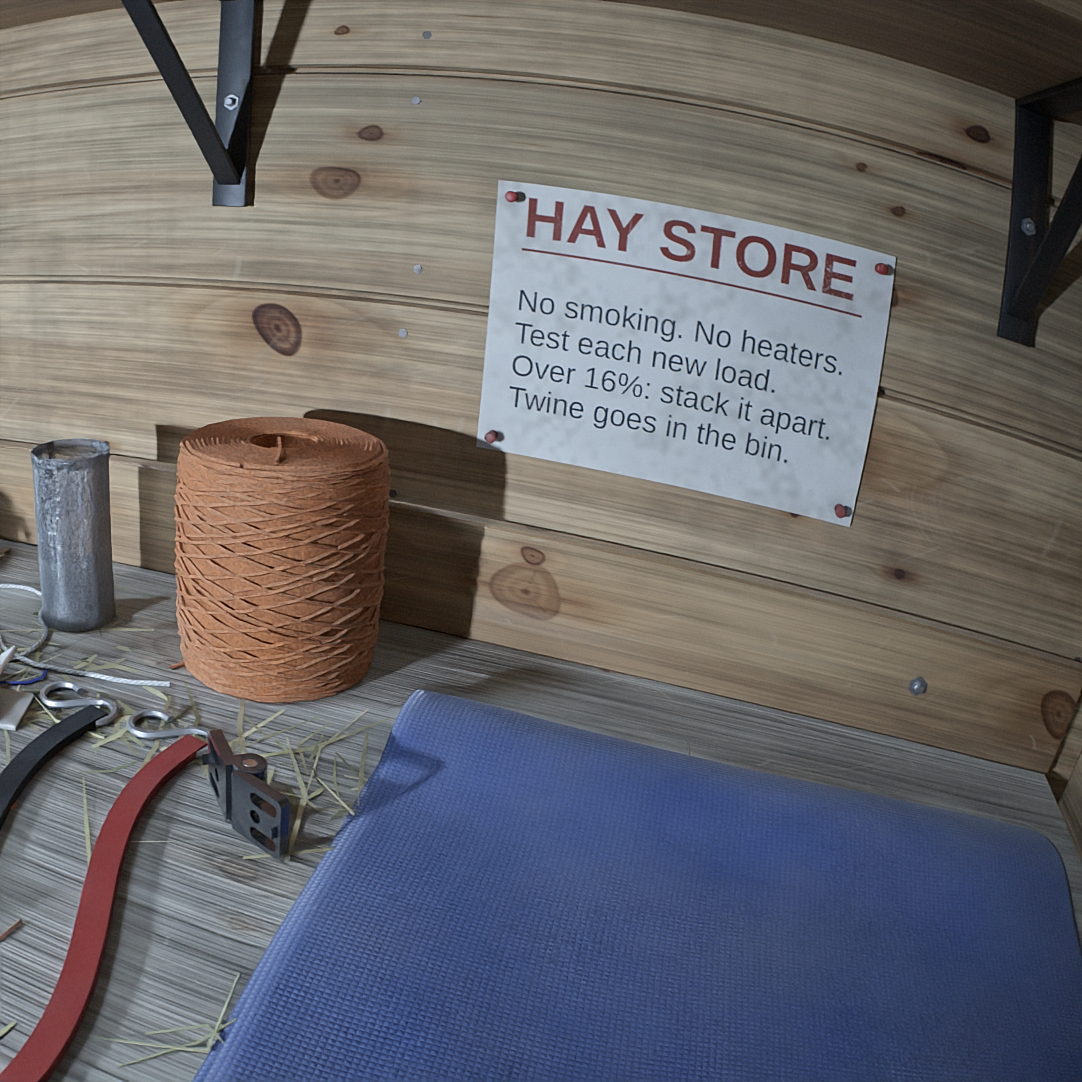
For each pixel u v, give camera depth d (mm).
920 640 606
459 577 743
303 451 621
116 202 739
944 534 587
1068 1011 367
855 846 499
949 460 563
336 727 639
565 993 424
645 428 654
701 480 652
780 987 419
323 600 630
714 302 591
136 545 853
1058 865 460
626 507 688
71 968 423
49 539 710
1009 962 409
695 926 464
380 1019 406
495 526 715
